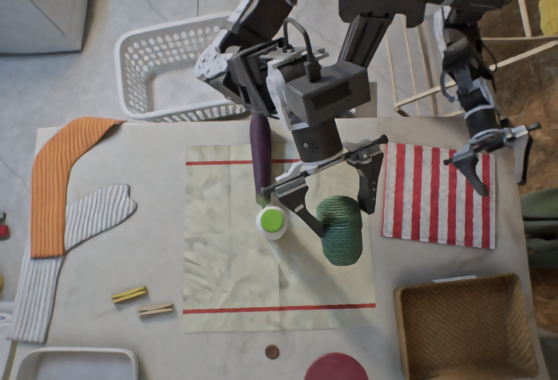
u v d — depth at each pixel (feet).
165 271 2.303
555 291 4.188
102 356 2.177
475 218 2.398
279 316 2.258
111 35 5.872
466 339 2.241
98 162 2.432
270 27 1.750
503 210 2.426
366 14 2.012
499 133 1.973
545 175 4.315
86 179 2.408
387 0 1.770
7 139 5.488
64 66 5.750
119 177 2.415
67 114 5.586
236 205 2.390
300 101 1.012
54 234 2.301
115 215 2.350
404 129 2.524
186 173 2.427
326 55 1.278
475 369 2.178
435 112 5.717
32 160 5.429
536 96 4.414
